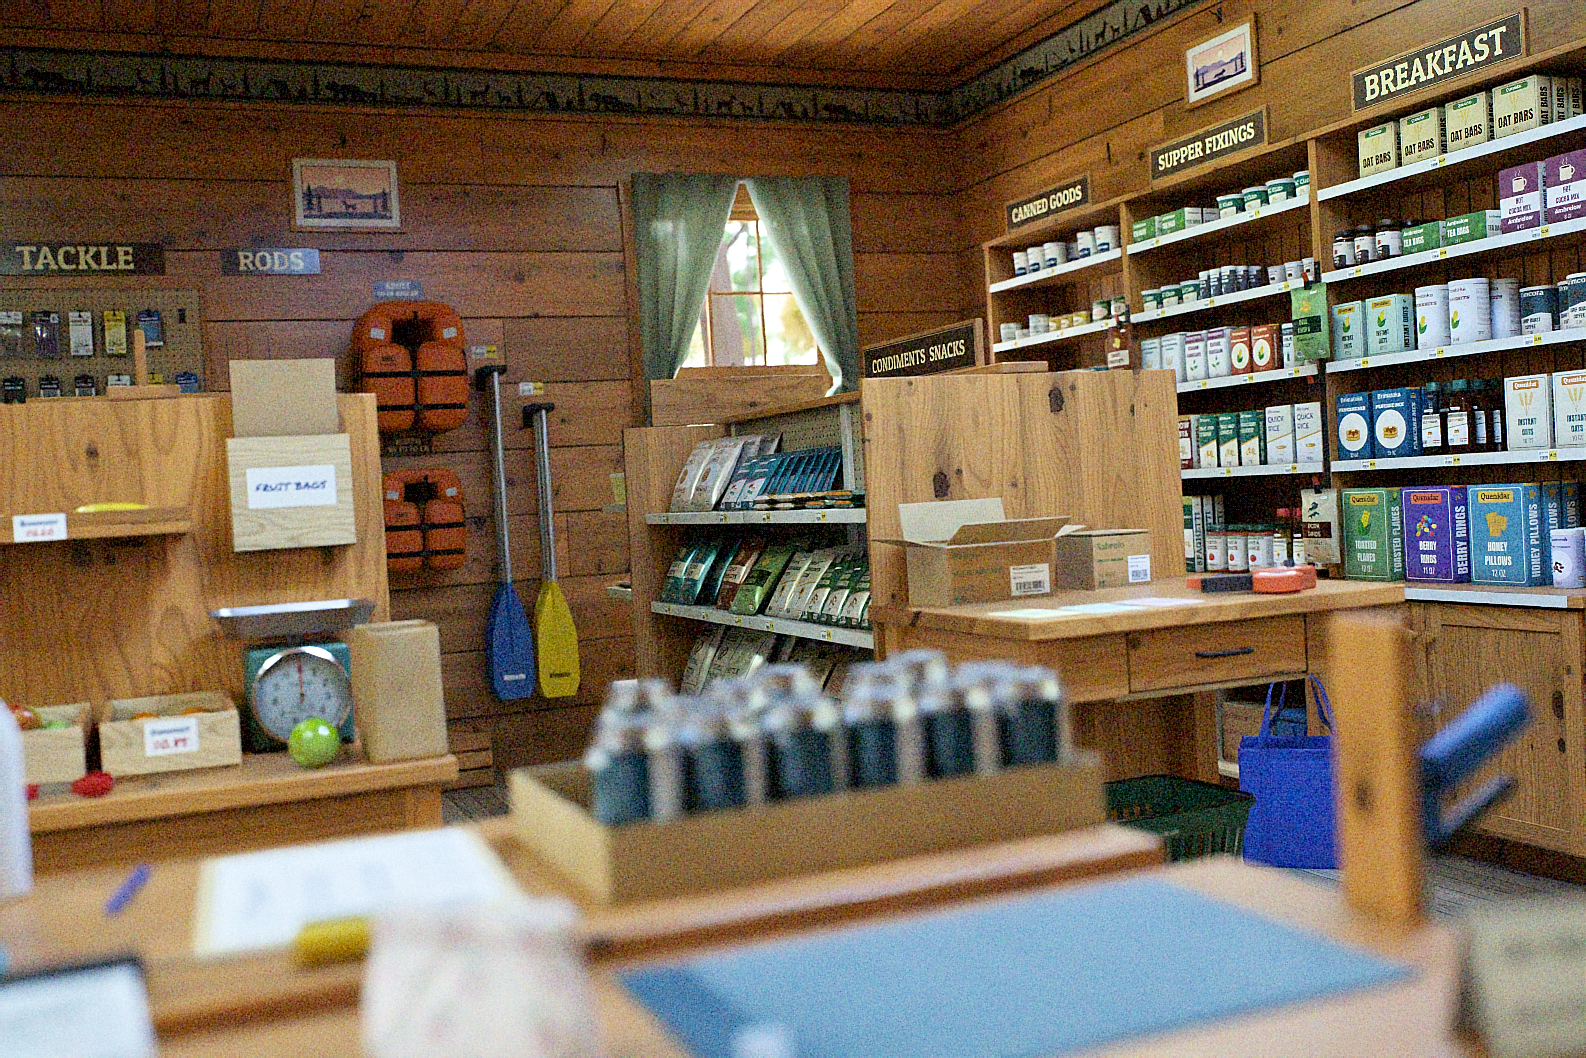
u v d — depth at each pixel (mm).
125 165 5990
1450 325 4284
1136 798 3302
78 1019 794
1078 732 3465
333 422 2825
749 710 1179
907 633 3196
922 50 6977
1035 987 924
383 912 828
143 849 2298
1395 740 1042
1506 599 3952
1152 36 5864
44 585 2674
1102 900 1106
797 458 4209
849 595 3695
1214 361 5220
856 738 1222
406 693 2434
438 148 6443
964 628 2875
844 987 946
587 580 6685
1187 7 5660
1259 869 1187
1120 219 5638
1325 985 905
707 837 1144
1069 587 3356
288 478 2776
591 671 6692
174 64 6055
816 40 6723
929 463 3323
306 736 2399
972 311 7259
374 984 832
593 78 6692
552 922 789
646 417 6659
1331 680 4600
